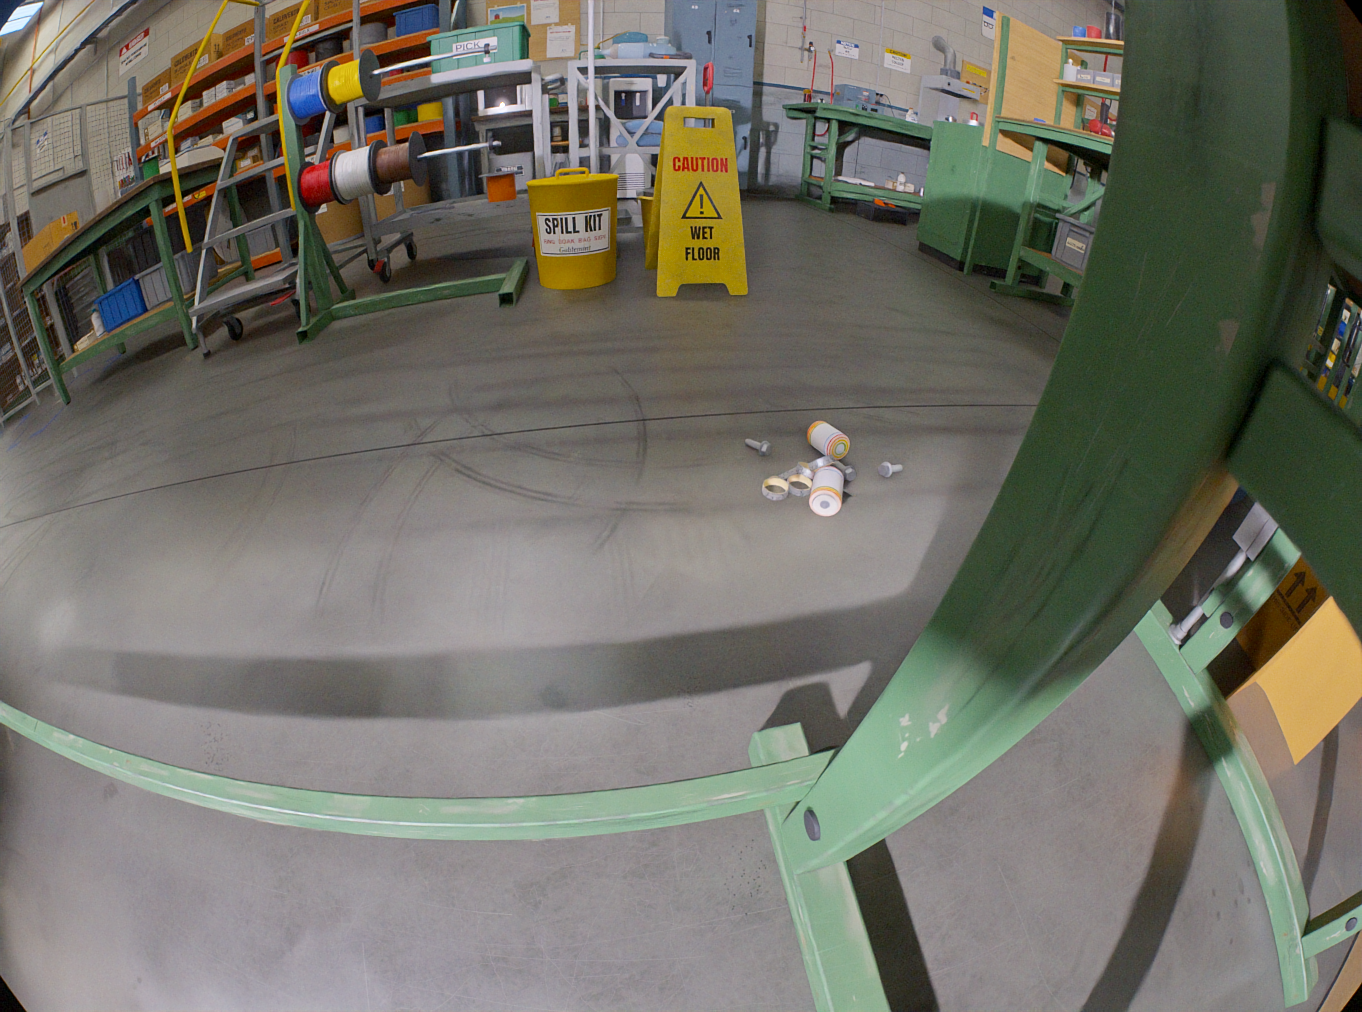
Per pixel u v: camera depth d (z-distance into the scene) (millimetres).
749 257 1975
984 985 265
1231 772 332
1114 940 253
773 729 452
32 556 536
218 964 200
